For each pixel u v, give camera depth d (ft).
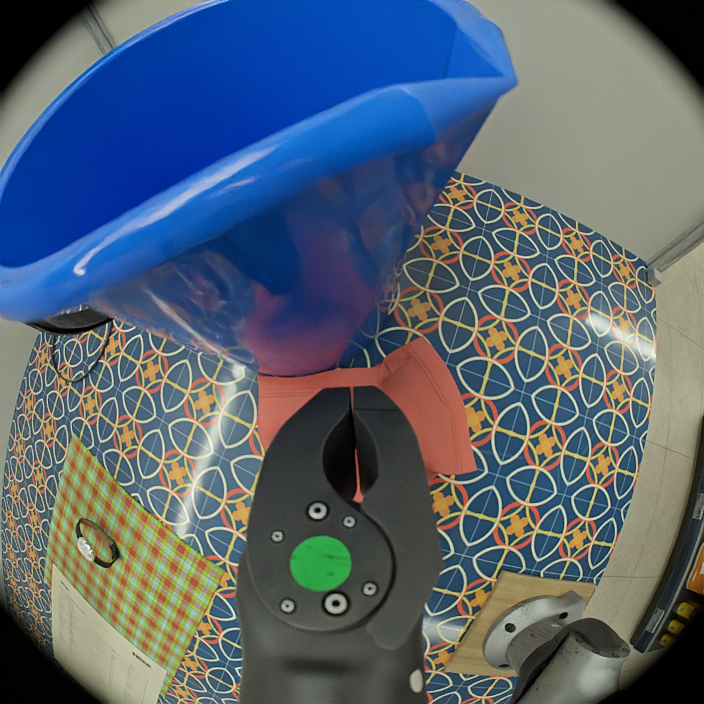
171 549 0.859
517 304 1.019
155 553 0.854
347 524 0.284
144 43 0.370
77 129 0.387
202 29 0.419
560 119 0.717
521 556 0.793
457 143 0.272
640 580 2.278
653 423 2.895
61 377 1.062
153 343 1.076
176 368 1.042
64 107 0.323
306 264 0.329
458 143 0.272
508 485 0.865
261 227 0.235
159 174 0.691
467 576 0.794
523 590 0.728
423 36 0.337
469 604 0.762
